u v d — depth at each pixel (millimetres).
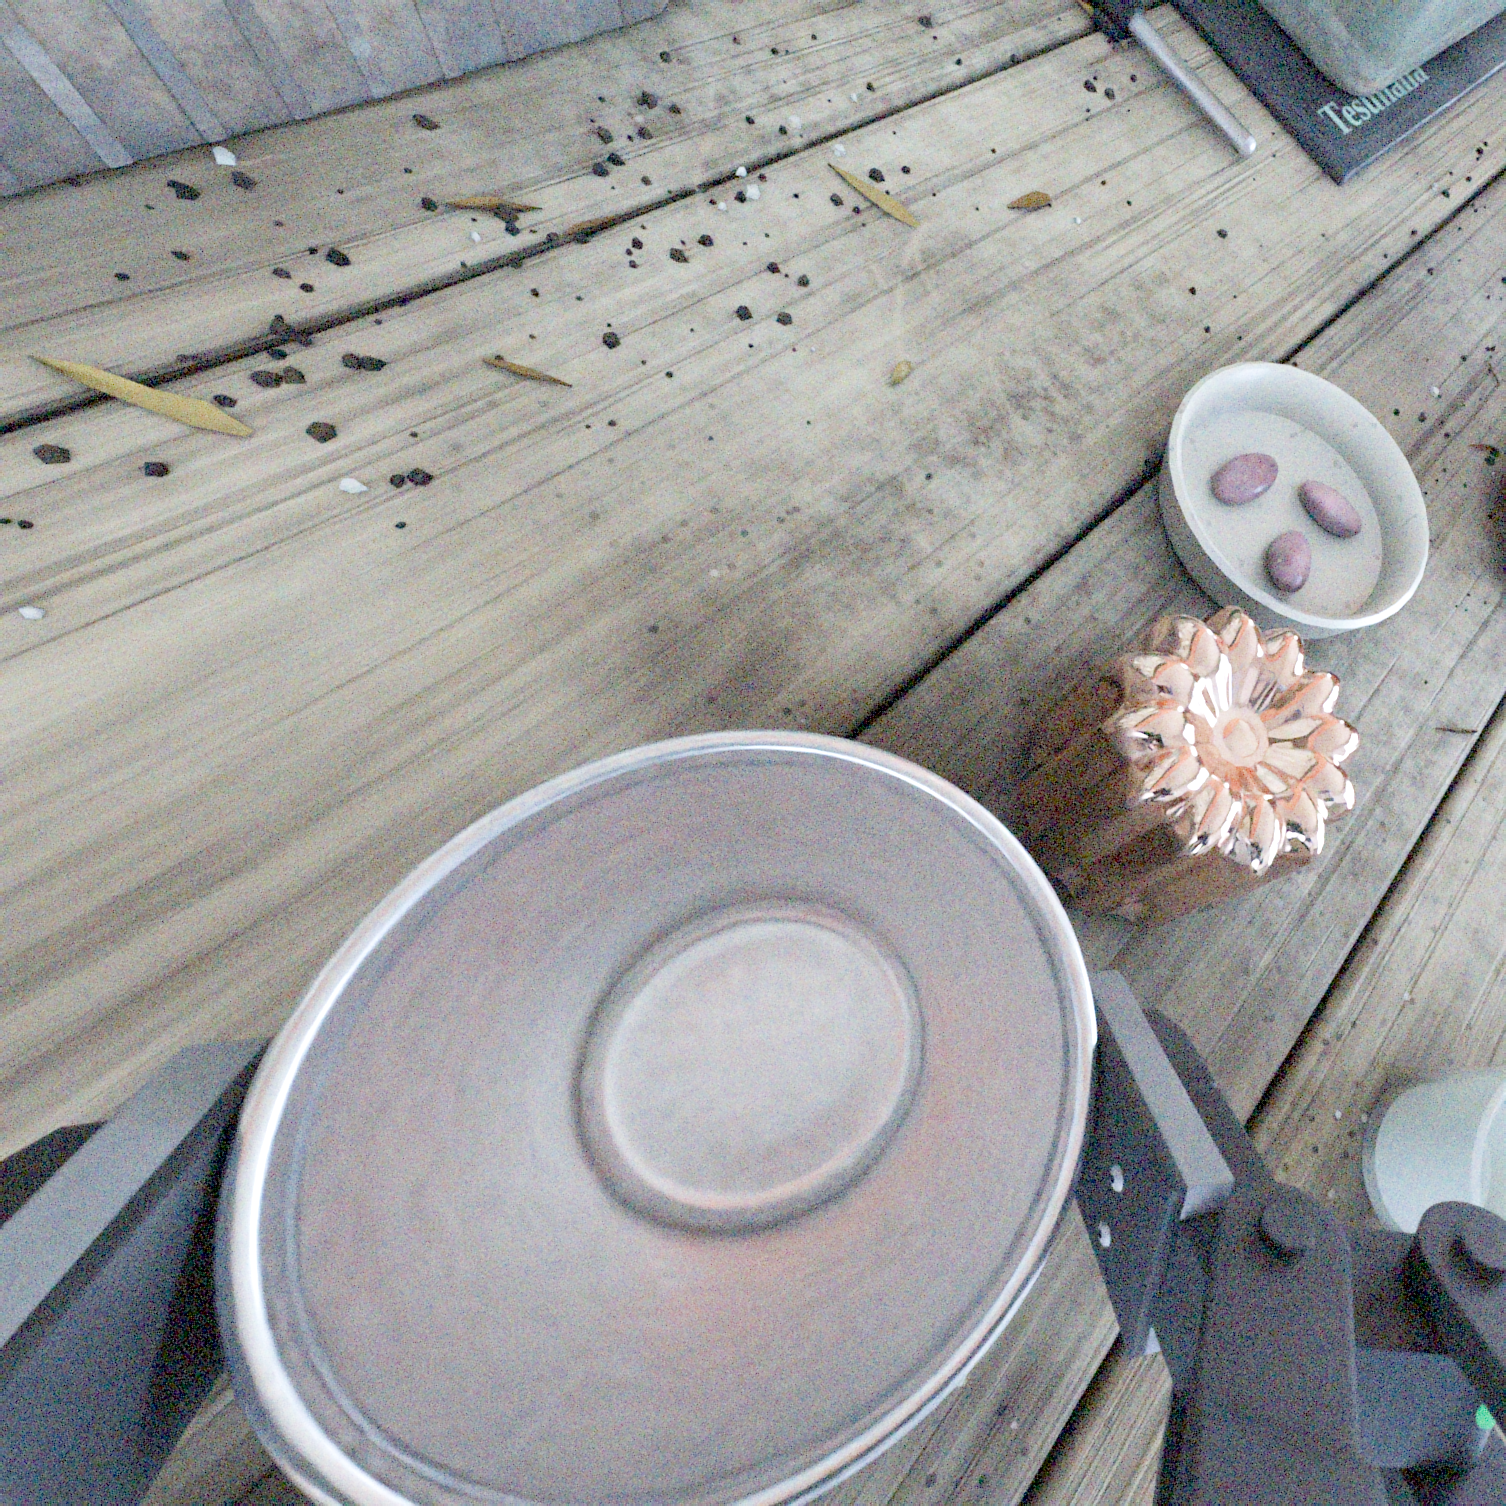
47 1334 55
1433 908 202
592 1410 83
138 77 136
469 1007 92
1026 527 189
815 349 181
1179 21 267
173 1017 115
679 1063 131
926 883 118
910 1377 83
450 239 158
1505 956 207
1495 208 309
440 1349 79
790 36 204
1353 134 280
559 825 86
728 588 159
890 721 164
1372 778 207
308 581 134
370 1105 80
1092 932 167
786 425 174
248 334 142
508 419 153
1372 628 222
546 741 140
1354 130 281
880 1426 79
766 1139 133
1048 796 157
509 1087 104
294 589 133
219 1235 67
